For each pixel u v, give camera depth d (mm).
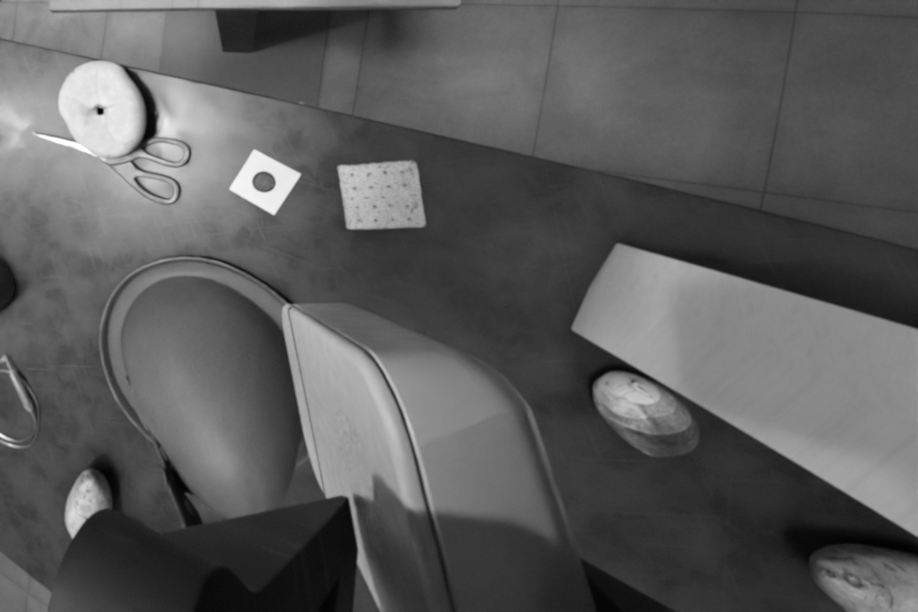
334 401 90
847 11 780
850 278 235
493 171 317
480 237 320
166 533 64
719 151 866
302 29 1232
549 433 299
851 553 213
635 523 276
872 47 764
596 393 275
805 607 237
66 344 479
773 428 173
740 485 254
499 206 315
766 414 178
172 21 1405
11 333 513
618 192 285
